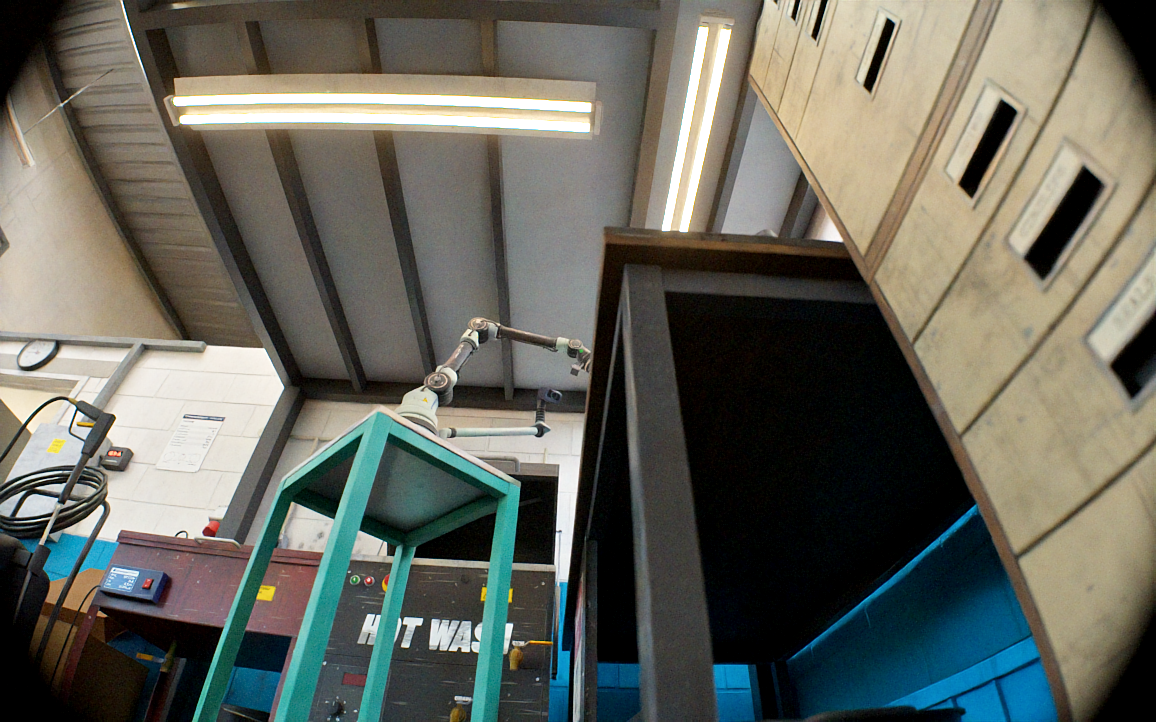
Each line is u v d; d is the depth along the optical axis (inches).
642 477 19.80
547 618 60.96
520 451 114.47
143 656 62.17
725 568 57.79
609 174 84.50
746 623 71.43
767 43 37.96
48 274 179.43
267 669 72.66
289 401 113.65
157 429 112.18
